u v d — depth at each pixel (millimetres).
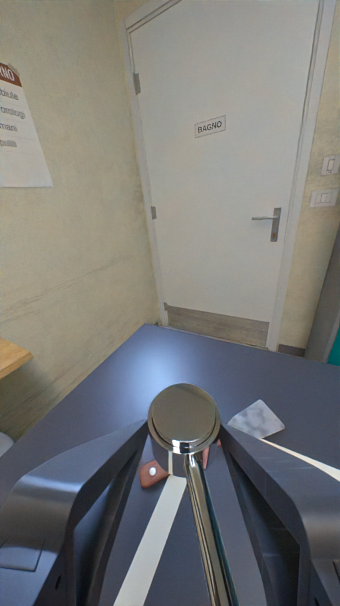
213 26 966
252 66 965
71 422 478
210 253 1501
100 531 73
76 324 1205
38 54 843
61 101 951
